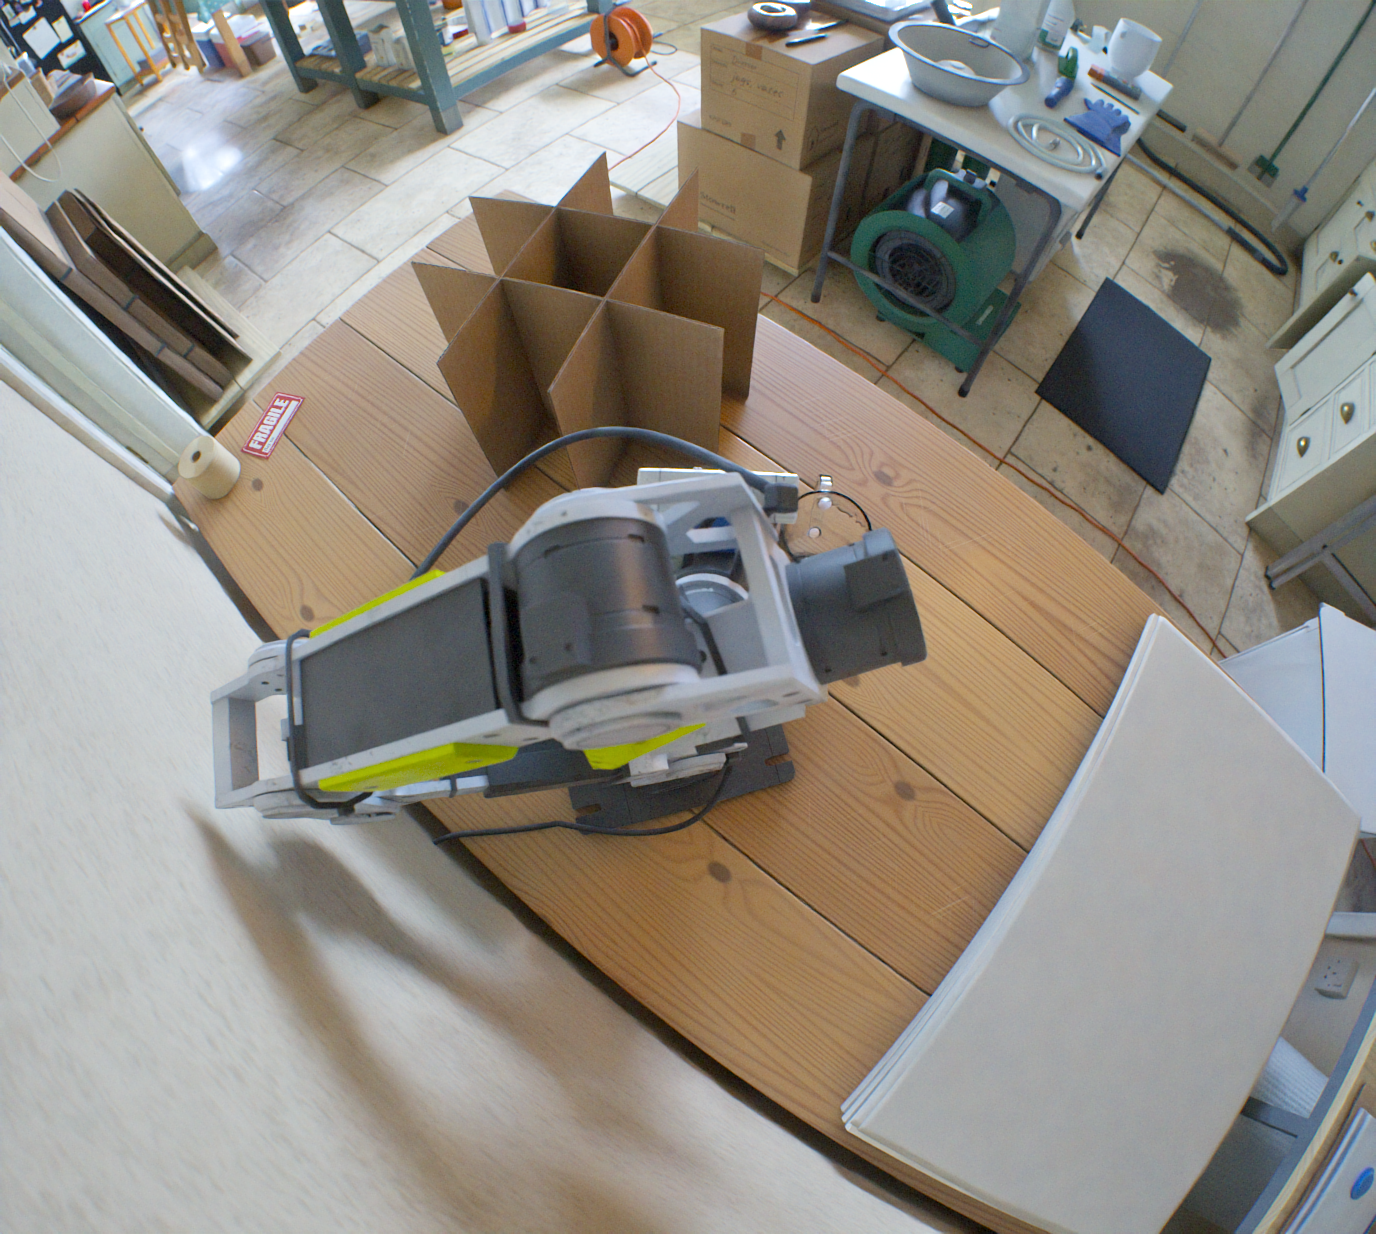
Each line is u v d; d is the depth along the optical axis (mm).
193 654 441
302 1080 185
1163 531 1525
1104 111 1033
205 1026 167
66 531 362
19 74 533
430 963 361
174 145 2349
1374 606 1191
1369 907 1169
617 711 190
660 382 572
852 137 1180
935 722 604
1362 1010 405
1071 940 505
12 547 269
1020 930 511
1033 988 494
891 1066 488
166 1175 100
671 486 215
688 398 581
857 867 565
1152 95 1131
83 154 1189
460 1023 321
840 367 728
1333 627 794
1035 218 1507
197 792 297
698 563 352
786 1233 305
